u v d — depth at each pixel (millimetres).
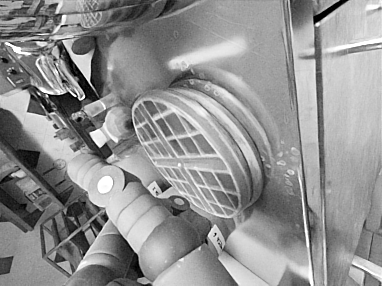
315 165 172
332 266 309
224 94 163
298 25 109
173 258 57
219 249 327
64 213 2275
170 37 169
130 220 66
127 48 229
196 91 180
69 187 2358
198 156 178
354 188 343
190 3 136
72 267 2054
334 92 170
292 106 127
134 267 107
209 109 165
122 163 464
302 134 139
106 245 69
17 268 2138
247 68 134
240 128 165
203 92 180
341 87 183
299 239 209
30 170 1895
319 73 143
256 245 299
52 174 2225
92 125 2428
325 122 166
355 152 293
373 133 411
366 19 210
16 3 88
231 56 137
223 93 163
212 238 313
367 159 408
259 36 116
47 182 2187
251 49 124
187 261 56
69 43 254
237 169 155
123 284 57
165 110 173
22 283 2189
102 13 116
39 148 2110
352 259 521
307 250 211
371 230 960
